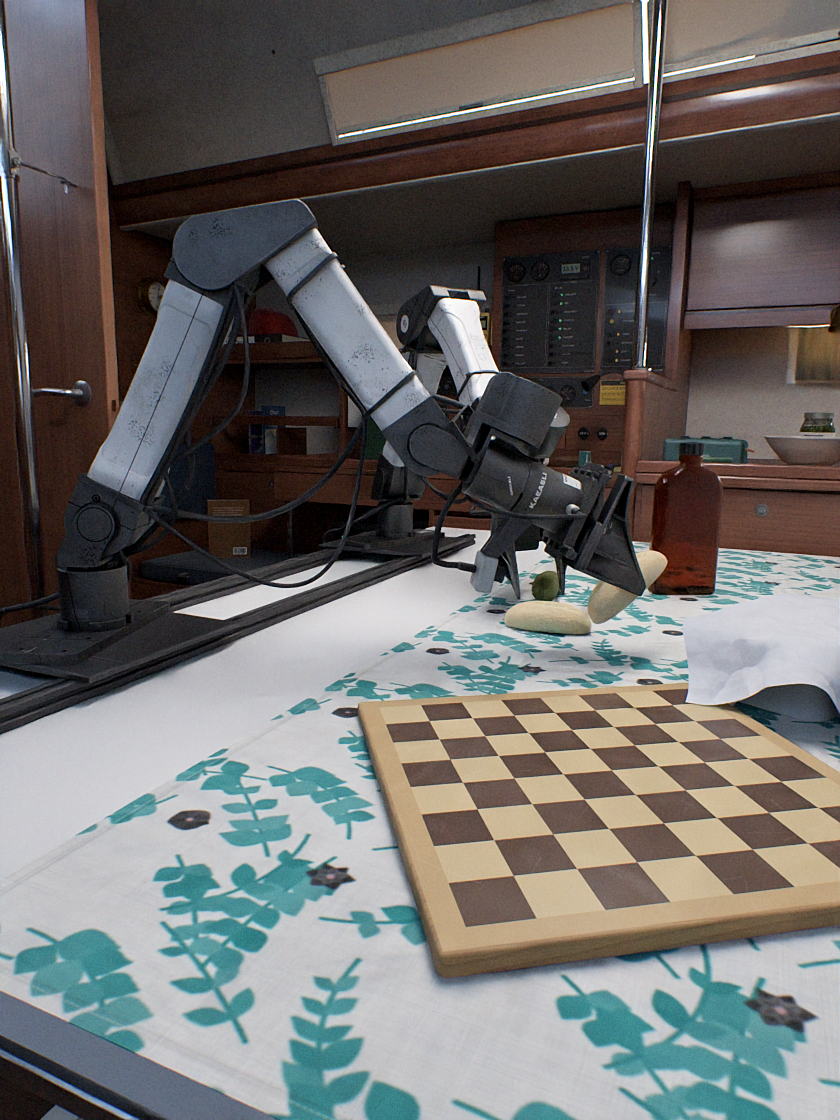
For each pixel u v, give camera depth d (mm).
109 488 690
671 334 2081
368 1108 265
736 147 1769
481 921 344
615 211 2242
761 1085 276
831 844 412
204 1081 274
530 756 515
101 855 415
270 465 2798
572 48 1719
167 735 575
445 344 1099
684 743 540
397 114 1945
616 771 495
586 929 340
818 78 1549
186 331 680
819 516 1462
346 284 683
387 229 2490
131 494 696
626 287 2259
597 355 2327
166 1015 304
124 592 740
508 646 812
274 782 501
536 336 2393
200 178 2239
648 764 506
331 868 406
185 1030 297
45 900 375
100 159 1302
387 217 2348
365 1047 290
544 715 588
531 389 703
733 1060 287
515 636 851
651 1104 268
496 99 1830
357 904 376
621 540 738
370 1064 283
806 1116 264
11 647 666
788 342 2297
